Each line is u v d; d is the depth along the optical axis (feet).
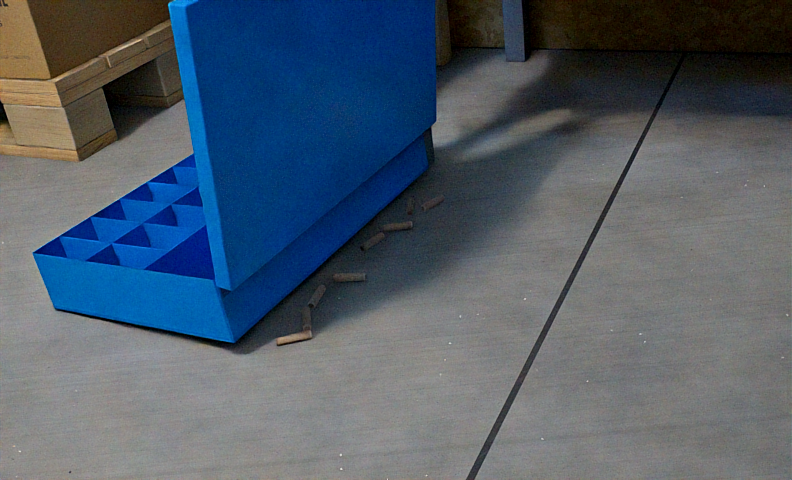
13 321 3.582
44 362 3.301
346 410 2.863
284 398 2.953
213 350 3.242
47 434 2.931
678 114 4.621
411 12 3.657
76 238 3.546
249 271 3.055
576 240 3.624
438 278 3.495
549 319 3.170
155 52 5.456
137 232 3.554
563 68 5.430
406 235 3.828
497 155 4.436
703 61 5.257
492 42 5.905
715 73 5.066
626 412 2.704
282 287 3.354
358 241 3.830
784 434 2.548
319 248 3.538
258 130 2.914
